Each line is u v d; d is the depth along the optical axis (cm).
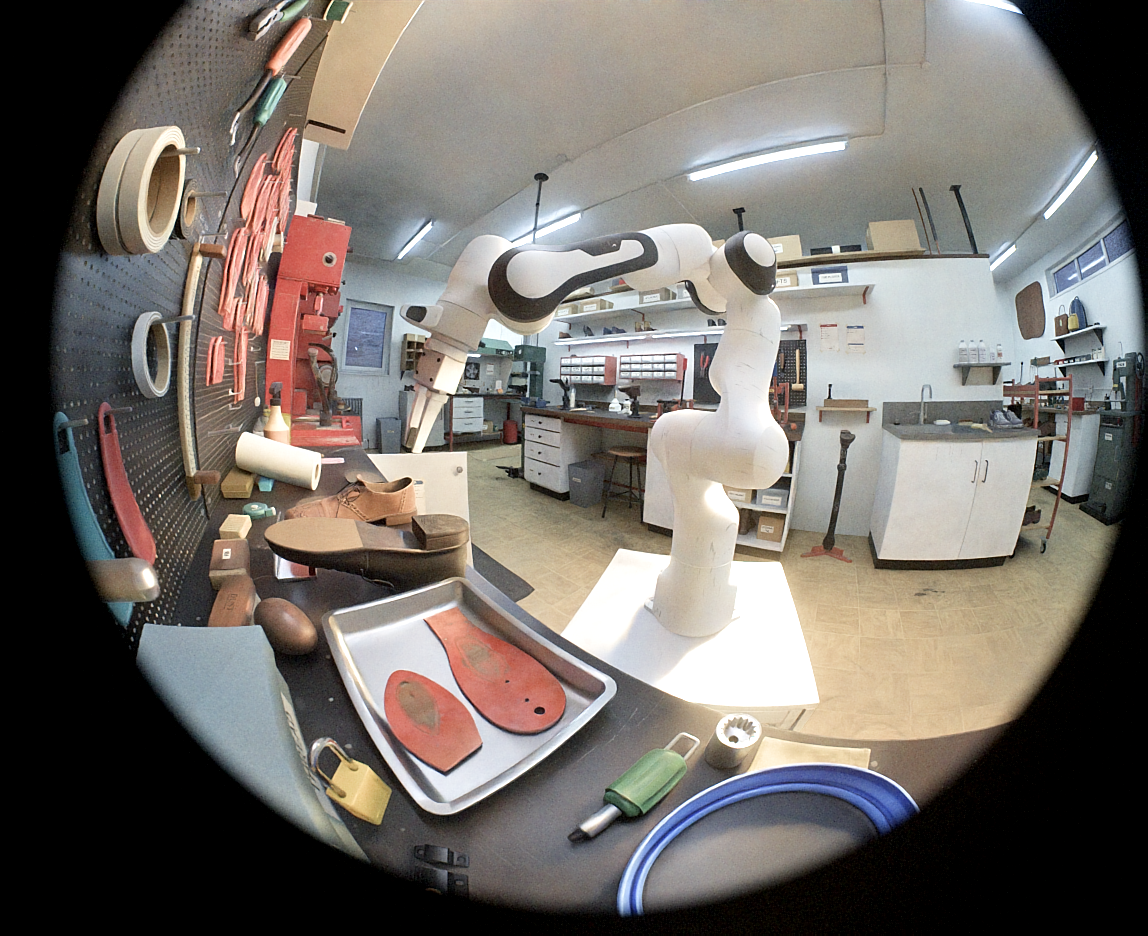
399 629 22.6
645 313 304.0
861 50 65.4
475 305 42.9
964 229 157.2
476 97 133.5
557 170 213.3
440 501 118.1
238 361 50.0
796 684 23.6
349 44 36.9
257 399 72.4
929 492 103.8
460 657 20.5
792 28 71.4
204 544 17.4
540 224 303.2
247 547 22.0
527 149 187.0
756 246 46.3
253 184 34.3
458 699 15.2
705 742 12.1
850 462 179.1
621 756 11.6
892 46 52.6
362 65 45.7
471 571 38.4
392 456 107.3
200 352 26.2
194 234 17.4
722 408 44.5
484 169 206.5
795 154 154.1
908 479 114.4
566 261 38.5
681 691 27.4
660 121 156.8
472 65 109.4
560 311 346.0
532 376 376.7
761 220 261.4
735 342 49.6
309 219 89.1
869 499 164.8
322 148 111.0
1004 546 56.1
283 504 40.7
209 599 10.4
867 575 116.3
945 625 50.4
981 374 113.4
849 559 136.0
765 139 155.7
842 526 174.7
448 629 24.2
